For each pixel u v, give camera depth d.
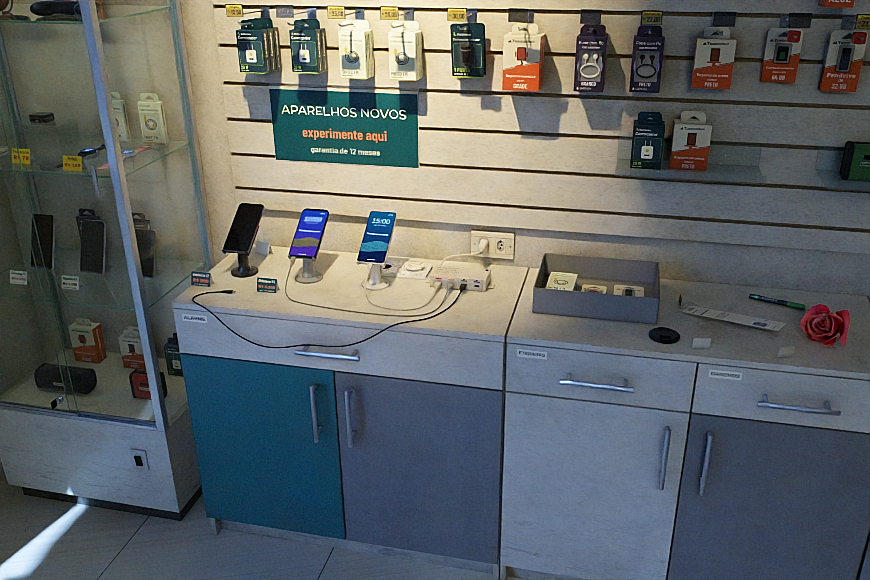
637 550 2.082
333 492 2.240
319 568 2.319
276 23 2.148
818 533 1.937
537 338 1.904
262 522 2.351
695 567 2.061
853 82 1.852
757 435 1.869
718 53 1.875
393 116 2.175
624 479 2.002
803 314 2.003
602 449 1.981
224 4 2.159
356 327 2.003
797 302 2.064
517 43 1.929
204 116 2.327
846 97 1.902
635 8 1.929
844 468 1.852
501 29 2.021
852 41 1.733
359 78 2.079
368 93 2.165
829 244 2.050
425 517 2.201
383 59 2.121
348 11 2.090
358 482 2.205
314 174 2.302
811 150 1.968
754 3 1.866
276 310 2.051
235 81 2.242
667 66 1.966
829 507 1.902
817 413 1.766
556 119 2.080
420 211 2.273
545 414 1.978
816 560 1.970
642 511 2.029
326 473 2.218
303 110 2.228
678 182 2.074
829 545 1.944
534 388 1.955
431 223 2.300
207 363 2.157
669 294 2.114
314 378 2.095
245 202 2.391
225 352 2.128
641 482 1.994
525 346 1.914
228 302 2.096
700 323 1.965
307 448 2.197
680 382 1.859
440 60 2.087
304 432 2.177
